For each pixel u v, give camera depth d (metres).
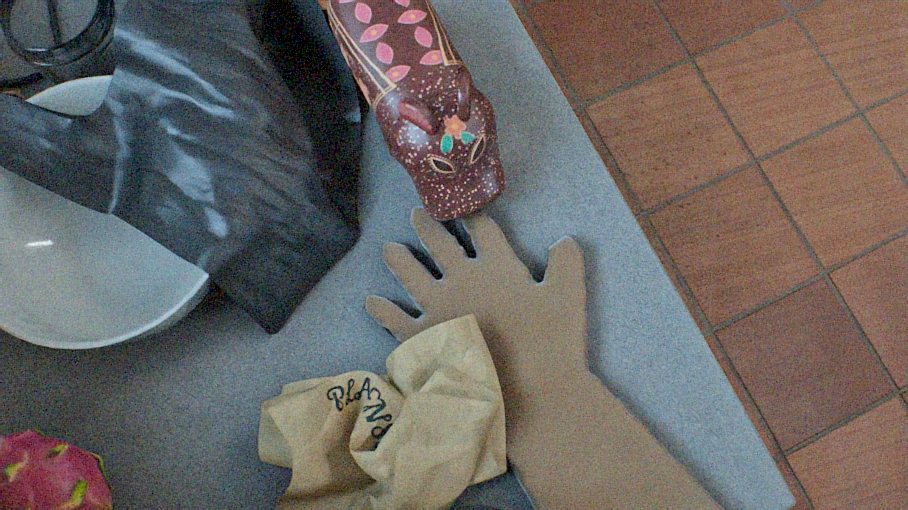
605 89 1.760
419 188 0.706
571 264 0.728
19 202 0.721
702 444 0.704
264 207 0.666
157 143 0.674
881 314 1.620
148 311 0.715
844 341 1.605
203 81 0.669
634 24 1.805
